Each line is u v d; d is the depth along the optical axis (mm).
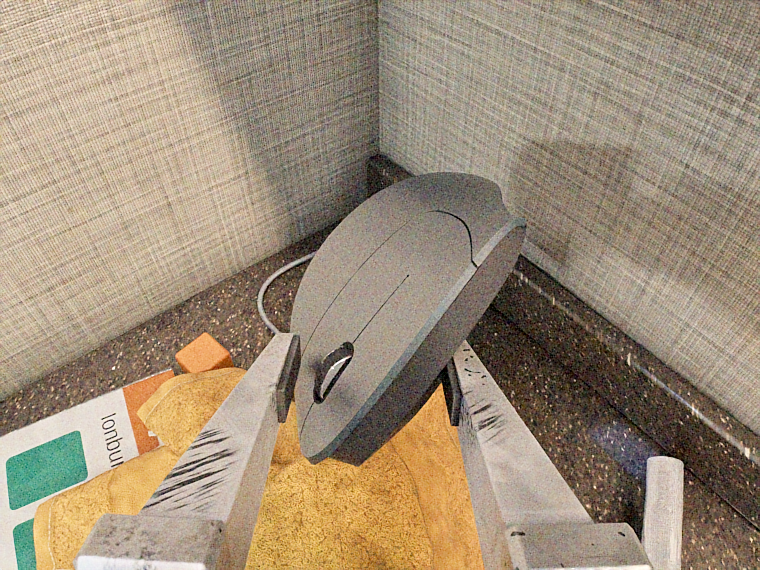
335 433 143
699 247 266
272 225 438
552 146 313
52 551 266
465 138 371
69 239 330
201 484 97
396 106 416
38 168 292
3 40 244
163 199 358
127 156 324
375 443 146
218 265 426
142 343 391
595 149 289
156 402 311
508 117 330
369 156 463
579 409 352
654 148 260
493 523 97
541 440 338
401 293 149
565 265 352
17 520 290
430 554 244
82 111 290
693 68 226
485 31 310
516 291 377
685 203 261
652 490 278
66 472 310
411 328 137
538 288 359
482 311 137
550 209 339
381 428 144
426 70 368
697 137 240
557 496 96
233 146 369
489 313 408
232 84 341
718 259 260
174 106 324
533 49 290
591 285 341
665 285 294
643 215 285
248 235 428
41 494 300
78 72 276
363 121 434
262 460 119
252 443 110
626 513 306
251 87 351
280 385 138
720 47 212
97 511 274
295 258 448
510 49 302
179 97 323
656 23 229
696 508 306
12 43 247
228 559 85
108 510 275
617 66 255
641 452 331
